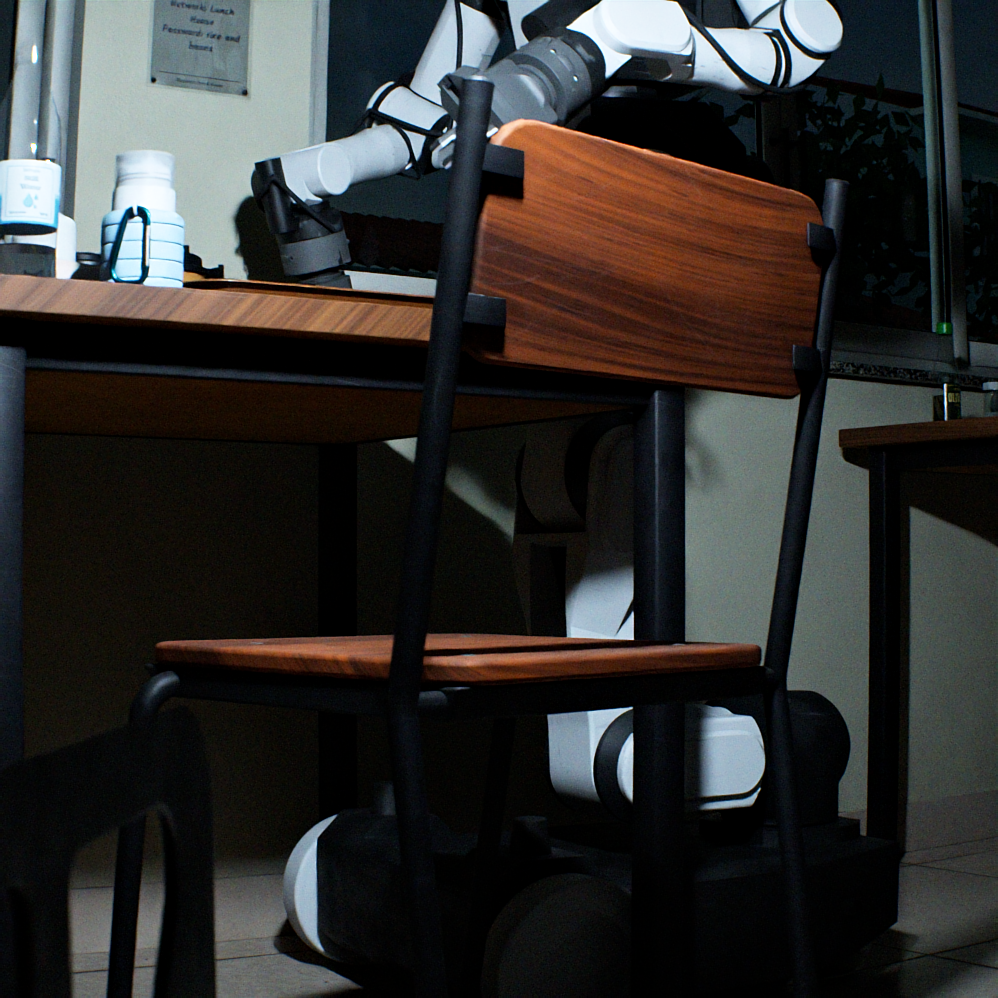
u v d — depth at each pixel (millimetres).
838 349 3119
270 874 2408
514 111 1692
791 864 1463
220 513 2397
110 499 2308
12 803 437
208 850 683
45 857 464
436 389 1167
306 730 2457
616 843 2205
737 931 1945
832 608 3024
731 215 1359
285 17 2475
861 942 2096
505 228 1191
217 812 2375
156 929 2307
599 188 1250
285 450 2456
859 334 3150
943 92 3318
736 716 2131
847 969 2164
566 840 2233
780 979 1973
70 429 2098
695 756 2075
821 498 3018
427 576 1179
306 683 1314
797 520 1475
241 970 2190
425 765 2562
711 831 2256
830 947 2039
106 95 2319
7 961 1386
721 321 1368
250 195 2438
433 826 2151
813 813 2192
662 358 1324
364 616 2516
